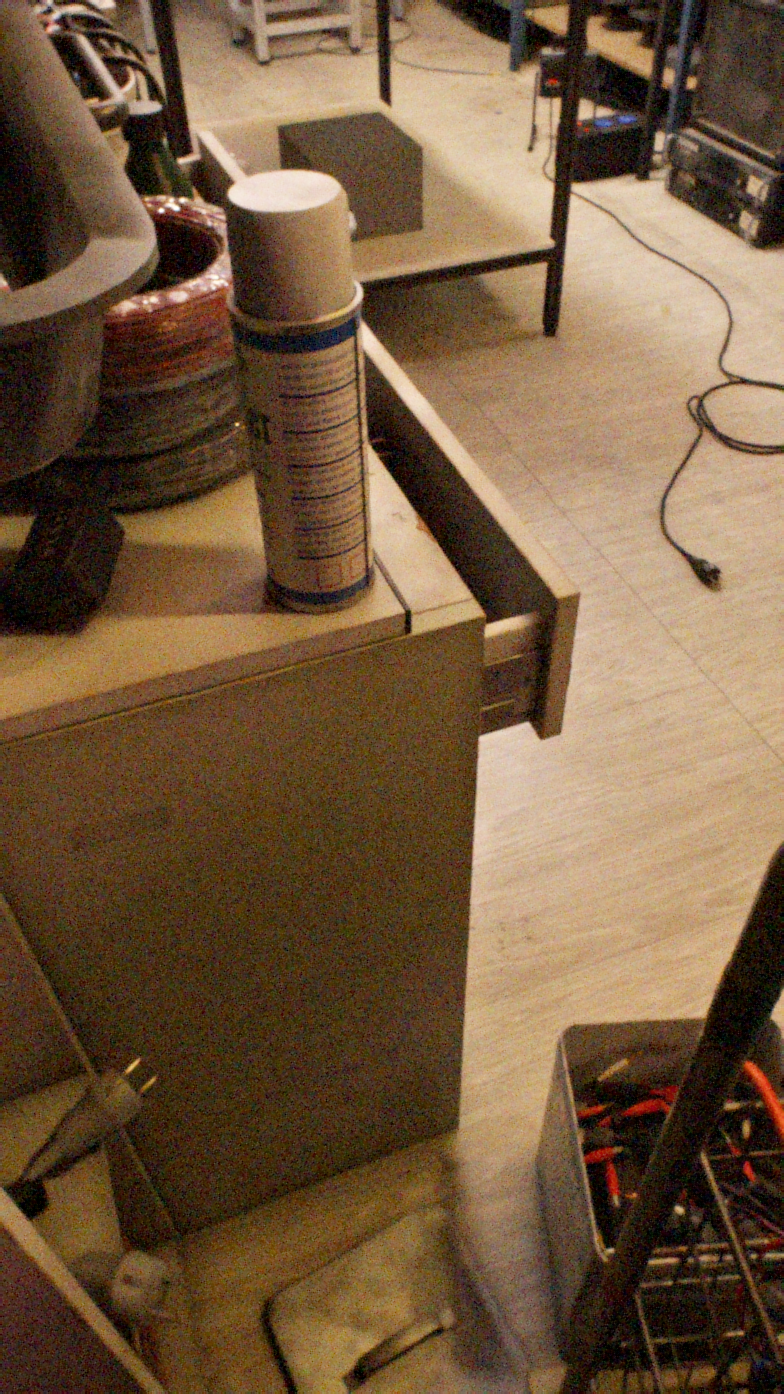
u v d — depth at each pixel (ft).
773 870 1.019
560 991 4.189
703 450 6.992
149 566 2.074
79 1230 2.243
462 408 7.469
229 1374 3.286
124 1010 2.508
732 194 9.364
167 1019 2.605
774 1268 1.630
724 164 9.351
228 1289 3.456
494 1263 3.490
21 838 1.985
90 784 1.954
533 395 7.573
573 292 8.772
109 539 1.978
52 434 0.835
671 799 4.874
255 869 2.317
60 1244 2.224
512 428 7.258
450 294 8.810
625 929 4.385
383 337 8.285
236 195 1.504
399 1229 3.517
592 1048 3.147
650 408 7.398
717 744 5.112
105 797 1.992
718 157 9.387
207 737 1.981
